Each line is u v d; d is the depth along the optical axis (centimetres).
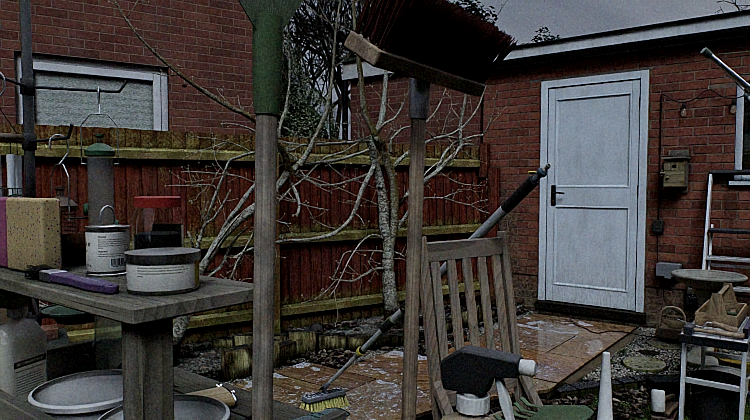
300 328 471.5
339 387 315.2
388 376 362.4
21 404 88.0
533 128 556.2
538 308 557.8
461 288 565.3
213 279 86.3
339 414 94.7
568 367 380.0
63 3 484.6
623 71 504.8
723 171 454.8
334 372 370.4
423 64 85.5
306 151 405.2
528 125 559.0
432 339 194.6
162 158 406.2
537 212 556.9
